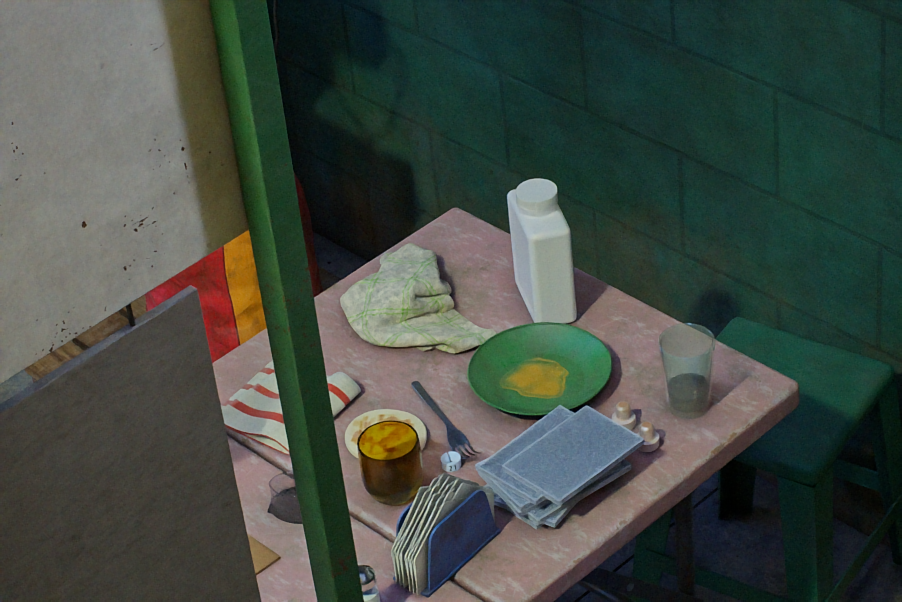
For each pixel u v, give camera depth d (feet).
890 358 11.575
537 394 9.959
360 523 9.438
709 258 12.274
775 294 12.011
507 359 10.153
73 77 4.299
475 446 9.744
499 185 13.379
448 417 9.911
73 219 4.438
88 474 4.747
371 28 13.550
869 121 10.851
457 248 10.877
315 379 4.992
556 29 12.274
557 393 9.951
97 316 4.583
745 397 9.820
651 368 10.037
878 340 11.577
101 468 4.767
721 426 9.687
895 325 11.425
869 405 11.092
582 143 12.600
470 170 13.521
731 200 11.902
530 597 9.022
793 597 11.179
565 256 10.106
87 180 4.425
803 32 10.887
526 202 10.058
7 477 4.584
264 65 4.517
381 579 9.159
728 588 11.402
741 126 11.558
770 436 10.936
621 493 9.421
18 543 4.677
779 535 12.501
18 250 4.368
